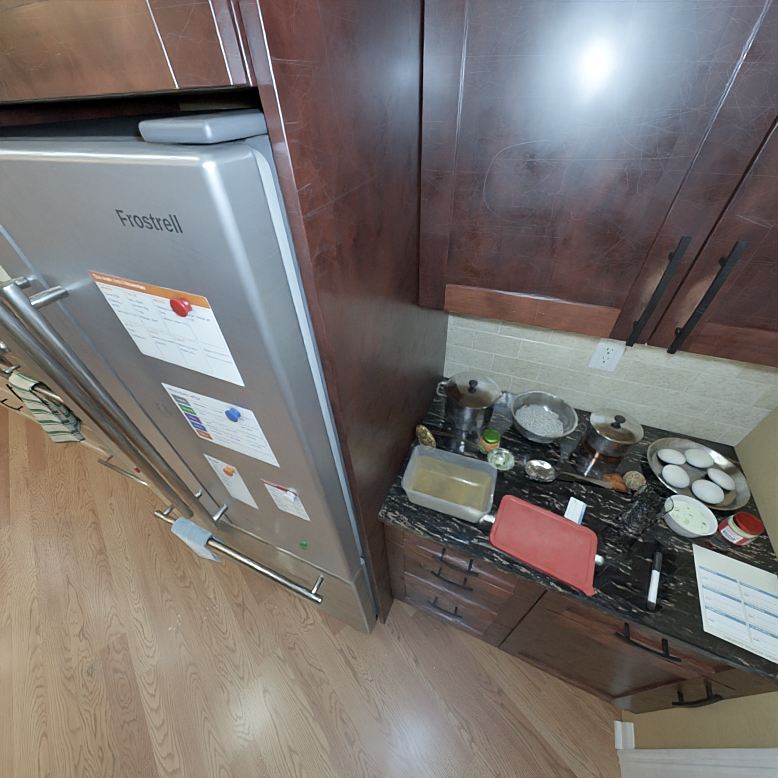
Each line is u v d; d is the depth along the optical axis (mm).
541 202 572
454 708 1281
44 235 440
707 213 491
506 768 1164
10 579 1700
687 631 700
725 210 482
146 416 746
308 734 1246
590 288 626
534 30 452
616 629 833
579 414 1159
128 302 460
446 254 688
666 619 716
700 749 844
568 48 450
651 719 1085
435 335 1040
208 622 1524
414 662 1388
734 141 437
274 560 1190
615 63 442
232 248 320
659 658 830
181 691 1351
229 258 328
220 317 396
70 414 1427
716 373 923
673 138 463
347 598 1097
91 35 293
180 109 1073
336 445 647
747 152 439
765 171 443
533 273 650
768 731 716
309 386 493
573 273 621
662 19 405
